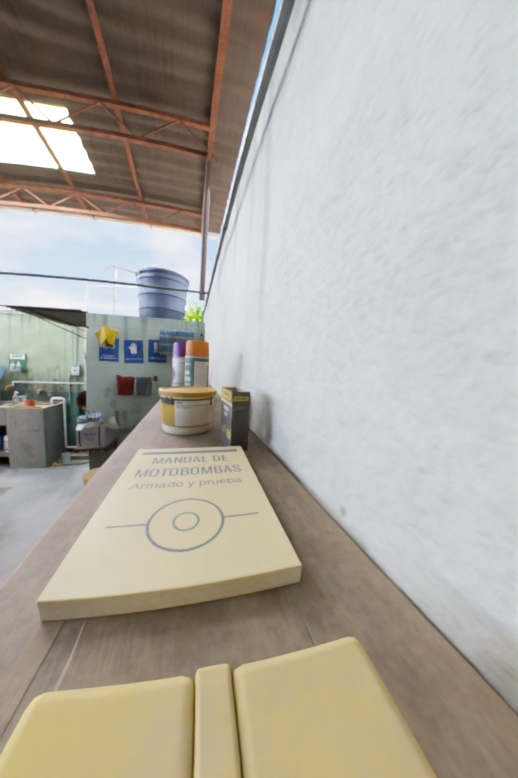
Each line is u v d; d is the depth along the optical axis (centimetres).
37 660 7.8
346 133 18.2
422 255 12.1
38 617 9.5
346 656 6.4
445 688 7.4
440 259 11.1
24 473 264.9
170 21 140.3
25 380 318.0
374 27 14.0
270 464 30.1
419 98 11.3
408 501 12.7
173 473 23.5
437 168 10.9
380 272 15.2
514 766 5.7
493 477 8.7
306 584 12.8
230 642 9.5
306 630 10.2
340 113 18.8
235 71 175.5
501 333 8.6
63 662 7.9
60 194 321.7
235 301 69.7
